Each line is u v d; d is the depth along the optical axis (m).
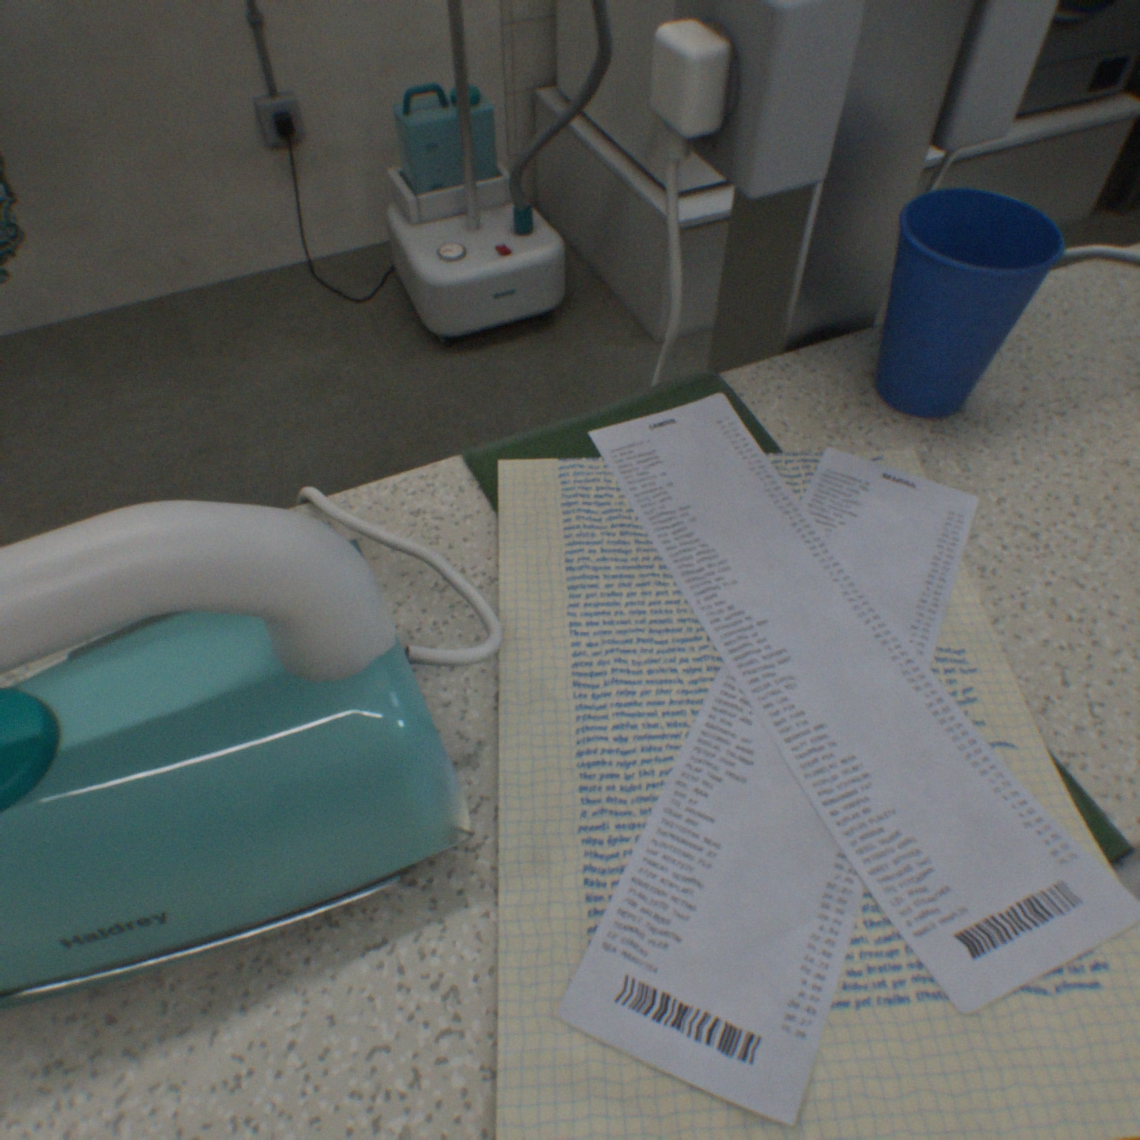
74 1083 0.264
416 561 0.396
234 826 0.254
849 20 0.358
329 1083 0.265
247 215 2.009
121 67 1.697
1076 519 0.412
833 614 0.373
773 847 0.308
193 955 0.282
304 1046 0.271
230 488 1.653
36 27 1.594
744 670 0.355
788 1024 0.265
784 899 0.295
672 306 0.480
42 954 0.260
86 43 1.645
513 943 0.289
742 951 0.284
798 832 0.312
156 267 2.003
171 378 1.861
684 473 0.427
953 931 0.283
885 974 0.275
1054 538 0.405
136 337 1.953
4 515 1.609
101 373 1.872
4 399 1.819
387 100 1.960
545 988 0.280
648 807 0.318
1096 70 1.965
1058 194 2.156
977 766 0.328
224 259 2.058
